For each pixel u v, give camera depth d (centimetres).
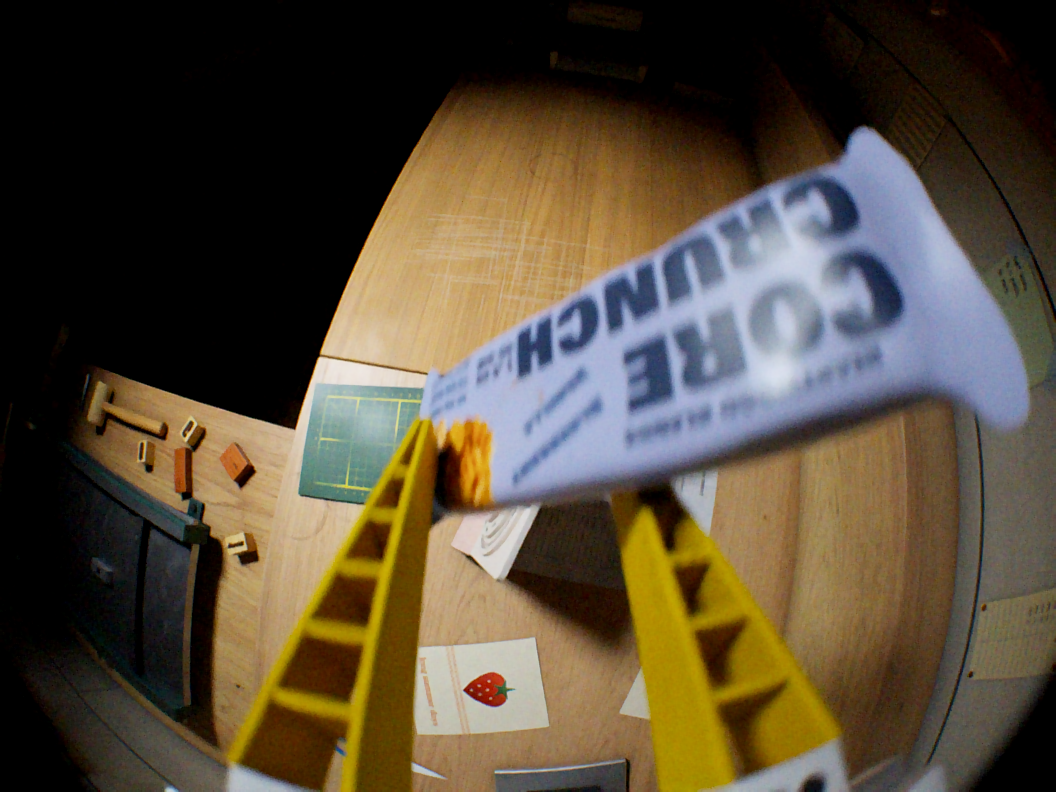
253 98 109.5
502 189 58.5
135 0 197.1
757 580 39.9
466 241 54.8
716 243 6.9
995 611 14.0
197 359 145.6
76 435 46.5
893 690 18.2
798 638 34.3
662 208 58.1
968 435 24.5
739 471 44.5
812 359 5.2
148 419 46.7
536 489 8.6
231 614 39.9
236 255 165.1
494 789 30.9
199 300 156.3
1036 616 8.3
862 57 35.5
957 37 12.5
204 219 175.9
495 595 39.7
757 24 58.7
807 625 33.7
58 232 113.0
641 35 66.8
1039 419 14.4
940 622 19.9
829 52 44.3
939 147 25.6
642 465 6.9
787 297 5.7
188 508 43.8
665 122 67.0
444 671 36.4
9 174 60.2
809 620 33.7
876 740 16.4
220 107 123.5
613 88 70.9
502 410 10.2
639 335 7.7
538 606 39.3
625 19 64.1
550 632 38.4
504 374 10.5
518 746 33.3
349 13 148.6
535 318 10.3
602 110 67.4
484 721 34.4
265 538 44.1
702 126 67.5
